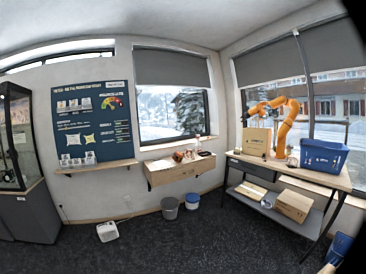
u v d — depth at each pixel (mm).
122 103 1272
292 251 328
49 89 1033
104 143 1252
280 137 711
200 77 1624
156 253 841
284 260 309
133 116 1330
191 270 604
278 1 363
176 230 1118
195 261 685
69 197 1178
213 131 1829
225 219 1105
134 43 1275
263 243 591
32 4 409
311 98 594
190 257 740
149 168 1160
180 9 827
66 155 1077
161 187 1507
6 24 422
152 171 1091
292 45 584
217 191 1721
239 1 568
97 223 1267
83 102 1115
